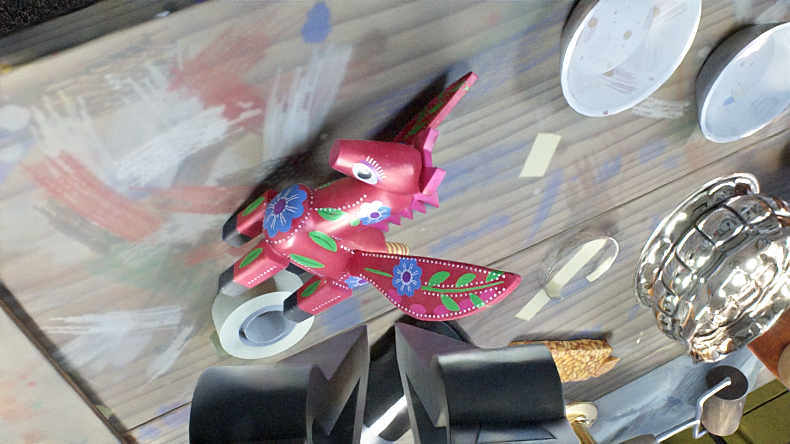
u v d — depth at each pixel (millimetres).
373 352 502
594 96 394
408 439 613
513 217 465
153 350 408
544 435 112
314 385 124
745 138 516
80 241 338
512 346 126
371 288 453
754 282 615
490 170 425
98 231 338
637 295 607
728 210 518
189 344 417
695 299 533
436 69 357
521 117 405
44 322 361
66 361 386
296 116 341
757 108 468
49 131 295
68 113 293
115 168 319
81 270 349
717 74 416
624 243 544
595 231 509
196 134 325
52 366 372
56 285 349
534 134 419
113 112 301
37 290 346
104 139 308
